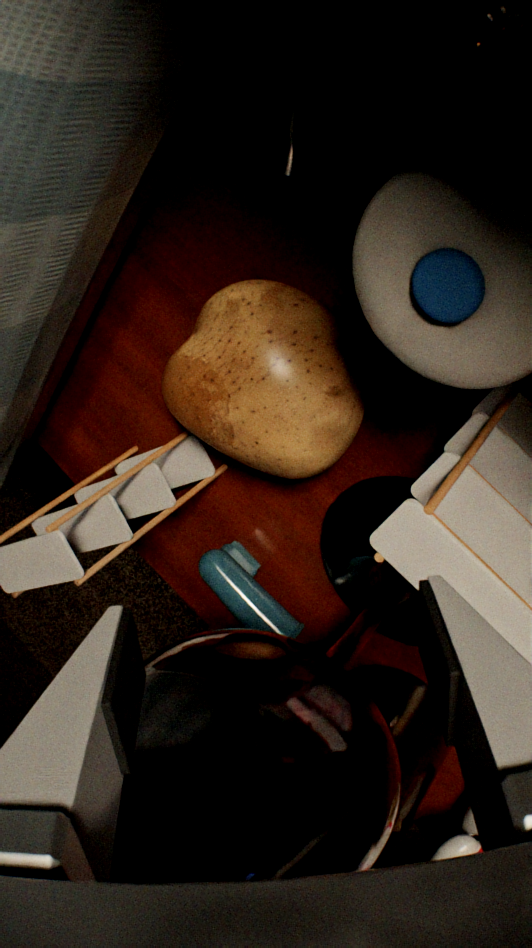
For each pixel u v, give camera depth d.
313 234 0.331
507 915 0.077
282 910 0.083
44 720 0.132
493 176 0.187
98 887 0.088
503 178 0.187
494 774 0.113
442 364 0.212
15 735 0.128
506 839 0.101
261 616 0.399
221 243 0.357
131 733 0.151
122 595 1.407
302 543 0.404
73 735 0.128
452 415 0.331
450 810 0.429
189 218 0.360
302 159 0.289
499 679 0.131
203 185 0.349
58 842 0.101
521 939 0.072
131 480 0.379
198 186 0.351
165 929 0.081
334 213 0.322
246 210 0.343
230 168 0.338
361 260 0.215
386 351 0.335
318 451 0.316
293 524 0.402
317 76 0.277
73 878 0.101
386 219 0.204
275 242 0.342
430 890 0.083
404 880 0.085
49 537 0.322
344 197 0.316
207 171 0.345
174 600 1.329
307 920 0.081
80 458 0.470
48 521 0.375
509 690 0.128
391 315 0.213
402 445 0.350
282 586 0.424
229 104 0.325
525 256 0.187
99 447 0.457
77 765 0.120
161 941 0.079
